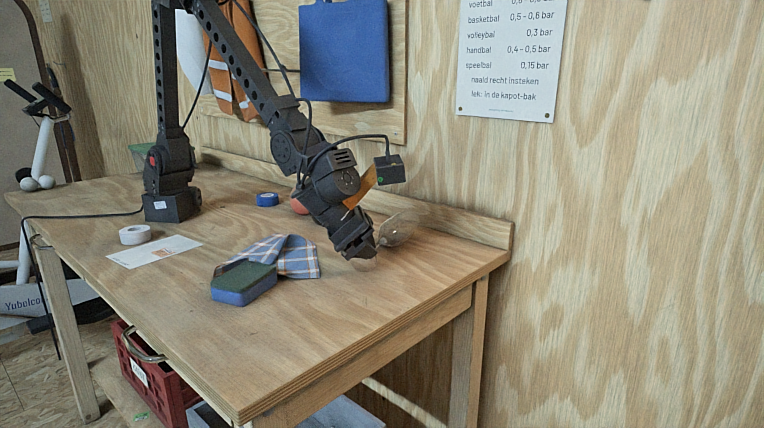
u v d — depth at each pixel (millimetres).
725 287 695
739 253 673
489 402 1078
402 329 765
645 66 696
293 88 1272
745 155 640
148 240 965
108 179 1474
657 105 698
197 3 800
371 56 988
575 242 839
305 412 631
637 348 809
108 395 1410
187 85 1720
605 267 813
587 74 755
